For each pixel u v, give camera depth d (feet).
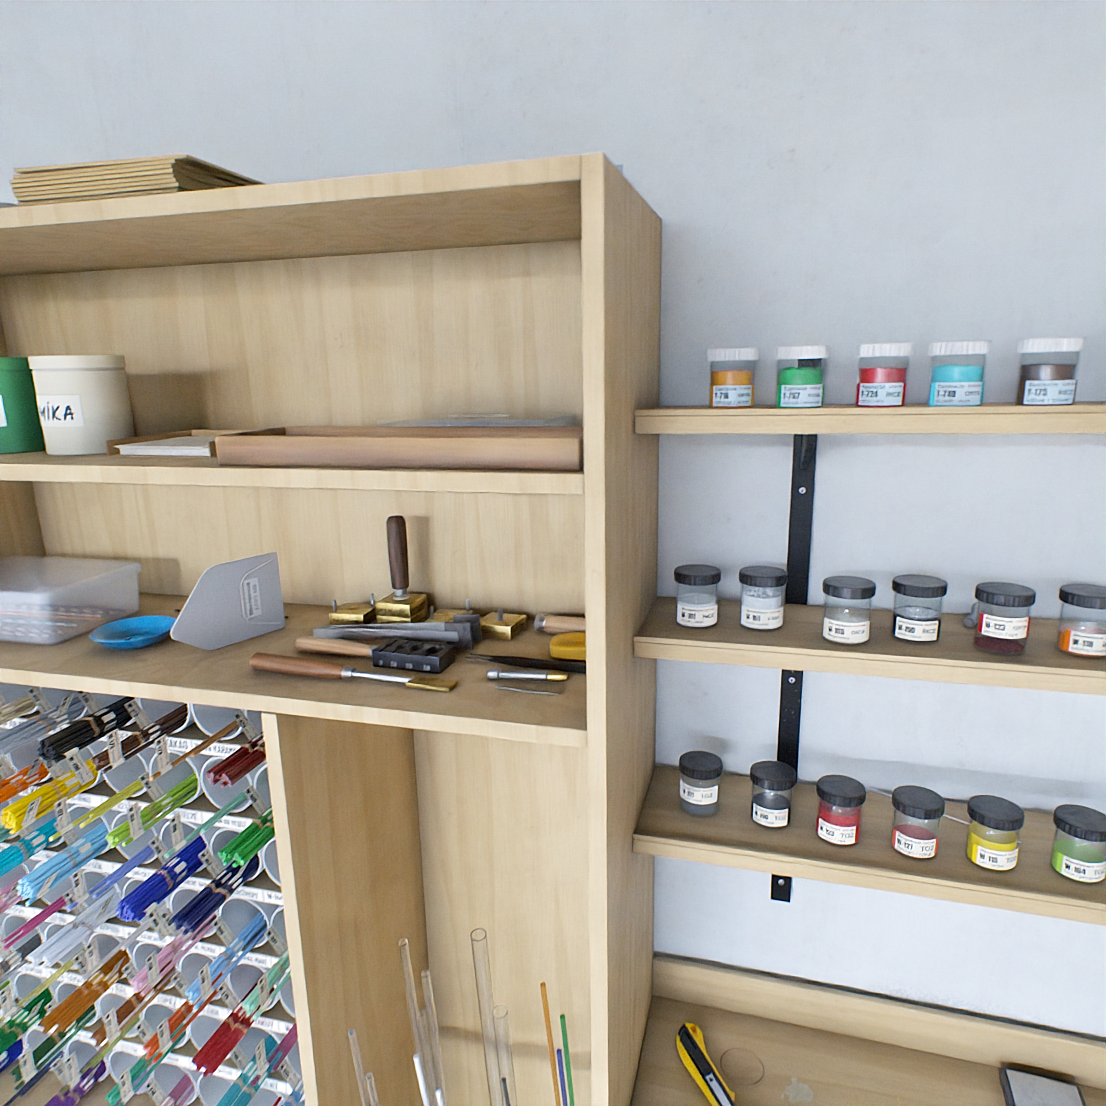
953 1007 3.444
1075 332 2.731
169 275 3.577
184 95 3.435
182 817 3.247
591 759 2.423
